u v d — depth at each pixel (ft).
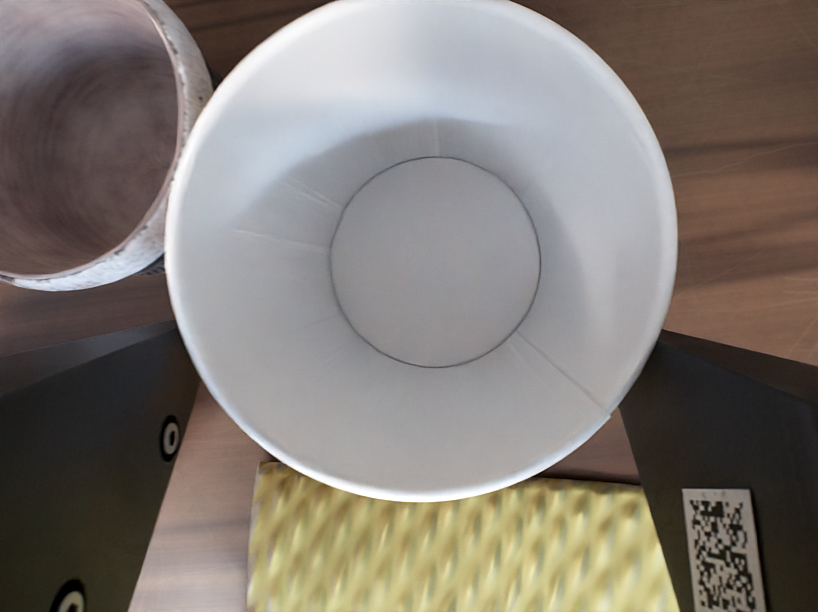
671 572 0.301
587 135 0.369
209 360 0.350
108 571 0.271
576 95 0.347
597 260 0.416
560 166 0.435
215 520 0.636
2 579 0.198
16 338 0.651
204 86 0.417
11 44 0.475
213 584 0.640
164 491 0.335
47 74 0.519
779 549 0.213
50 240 0.511
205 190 0.363
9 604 0.202
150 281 0.631
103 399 0.266
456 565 0.574
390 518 0.583
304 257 0.526
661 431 0.316
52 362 0.251
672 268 0.317
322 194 0.522
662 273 0.319
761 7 0.554
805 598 0.198
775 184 0.560
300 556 0.584
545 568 0.571
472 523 0.578
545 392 0.400
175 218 0.345
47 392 0.224
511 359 0.513
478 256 0.571
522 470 0.330
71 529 0.241
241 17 0.608
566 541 0.572
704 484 0.269
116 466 0.279
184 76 0.400
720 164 0.565
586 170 0.398
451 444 0.392
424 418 0.446
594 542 0.571
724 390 0.253
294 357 0.446
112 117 0.589
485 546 0.575
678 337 0.333
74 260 0.488
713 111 0.563
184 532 0.641
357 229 0.582
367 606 0.577
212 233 0.380
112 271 0.421
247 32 0.608
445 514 0.581
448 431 0.416
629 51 0.569
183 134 0.401
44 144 0.555
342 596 0.579
